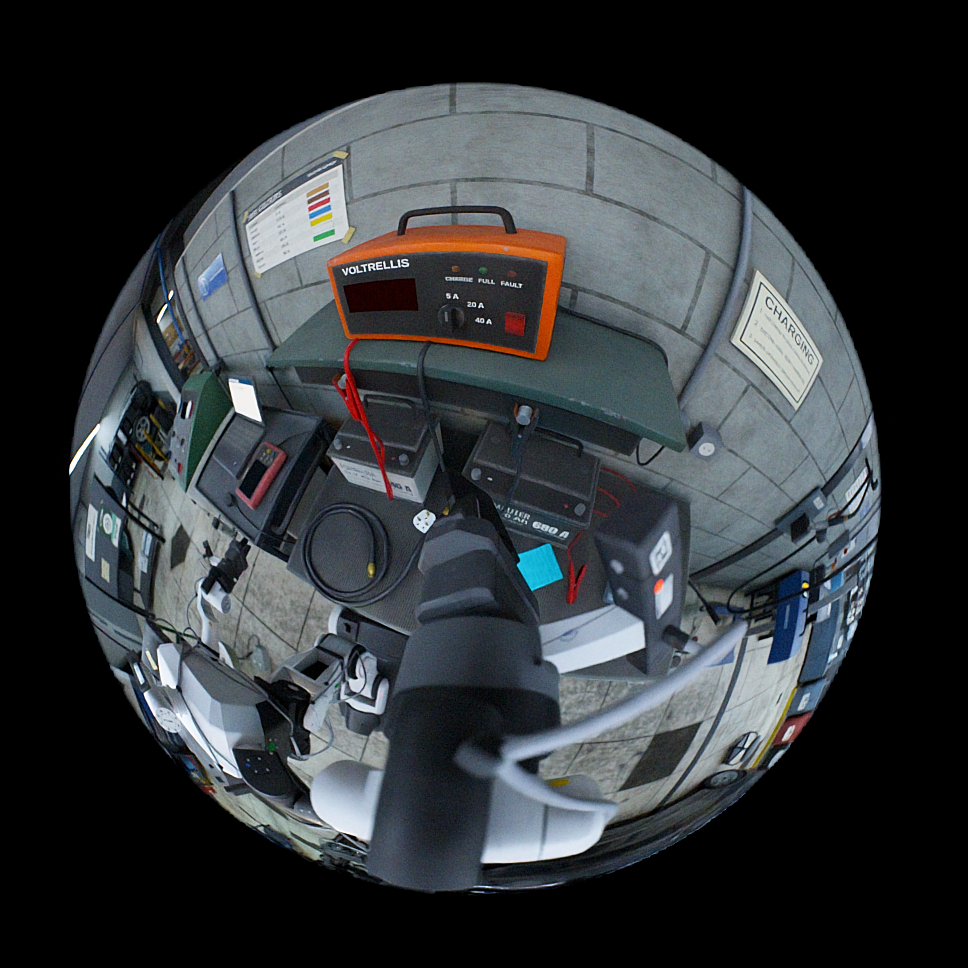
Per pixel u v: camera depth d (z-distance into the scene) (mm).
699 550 1011
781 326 124
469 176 198
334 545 685
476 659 106
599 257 300
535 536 688
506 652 111
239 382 671
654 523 86
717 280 190
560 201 217
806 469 295
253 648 1111
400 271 240
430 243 204
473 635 119
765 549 737
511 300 252
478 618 129
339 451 623
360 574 653
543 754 73
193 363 3105
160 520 1518
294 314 571
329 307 461
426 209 207
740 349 268
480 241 197
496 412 381
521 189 213
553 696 99
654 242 212
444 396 383
